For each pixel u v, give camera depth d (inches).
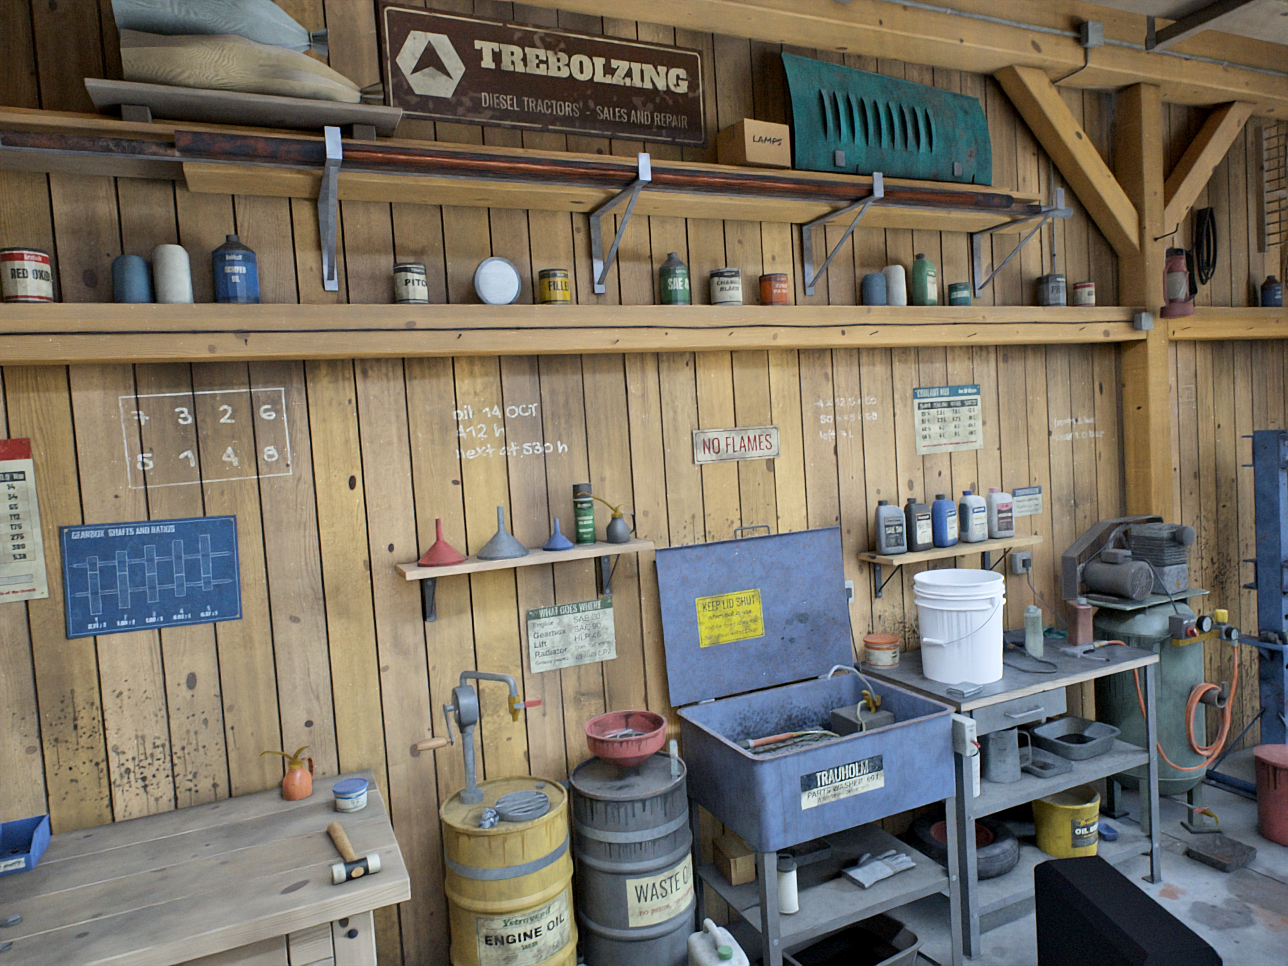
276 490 96.59
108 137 78.19
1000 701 111.58
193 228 92.57
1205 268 160.23
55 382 87.78
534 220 108.32
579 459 111.57
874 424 131.37
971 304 139.03
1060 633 135.40
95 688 89.85
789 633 121.21
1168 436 151.46
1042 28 132.58
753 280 121.81
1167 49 145.45
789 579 121.79
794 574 122.18
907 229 133.09
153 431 91.49
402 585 102.57
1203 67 149.46
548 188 99.75
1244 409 169.21
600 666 113.47
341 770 100.19
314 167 86.43
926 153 128.98
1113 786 146.92
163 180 91.33
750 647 118.48
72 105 87.80
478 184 96.36
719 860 111.56
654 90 114.52
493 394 106.63
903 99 128.29
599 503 112.92
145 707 91.76
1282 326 164.80
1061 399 147.95
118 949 66.56
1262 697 149.03
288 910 70.73
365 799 90.37
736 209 113.46
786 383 124.60
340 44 98.28
